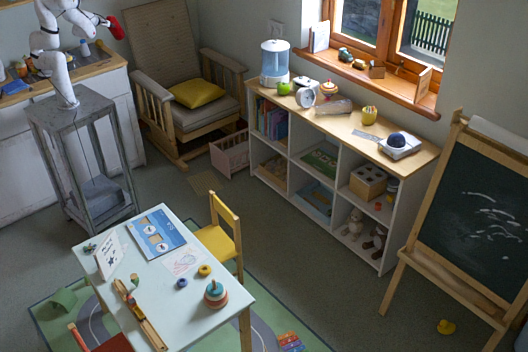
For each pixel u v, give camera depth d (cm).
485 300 191.4
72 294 244.5
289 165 286.5
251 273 263.4
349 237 275.8
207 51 351.8
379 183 245.5
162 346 170.4
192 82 333.8
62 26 301.4
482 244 183.1
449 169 186.6
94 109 239.9
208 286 184.2
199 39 379.1
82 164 306.8
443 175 189.6
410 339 227.5
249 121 302.3
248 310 192.7
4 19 274.6
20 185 284.1
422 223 203.8
